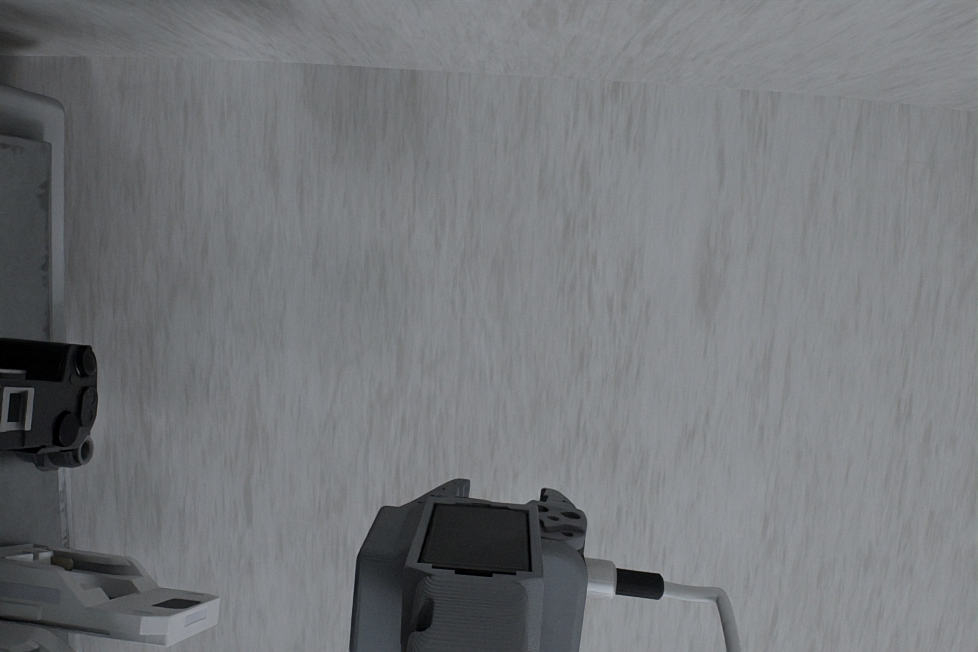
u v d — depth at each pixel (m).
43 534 0.418
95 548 0.548
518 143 0.497
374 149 0.502
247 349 0.523
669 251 0.502
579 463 0.524
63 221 0.444
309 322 0.519
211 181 0.509
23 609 0.322
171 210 0.513
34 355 0.343
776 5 0.309
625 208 0.500
